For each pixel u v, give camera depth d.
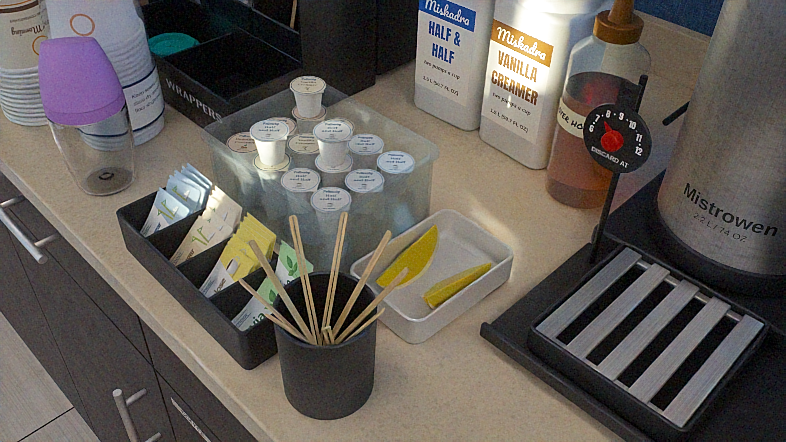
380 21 0.848
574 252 0.661
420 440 0.508
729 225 0.546
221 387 0.542
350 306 0.509
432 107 0.822
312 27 0.758
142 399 0.921
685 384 0.526
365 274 0.503
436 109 0.819
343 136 0.615
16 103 0.780
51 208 0.692
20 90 0.767
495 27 0.704
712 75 0.521
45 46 0.610
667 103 0.867
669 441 0.483
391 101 0.855
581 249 0.641
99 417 1.292
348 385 0.495
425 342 0.576
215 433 0.724
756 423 0.507
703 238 0.568
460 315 0.599
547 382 0.530
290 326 0.483
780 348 0.556
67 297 0.977
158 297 0.606
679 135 0.583
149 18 0.914
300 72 0.777
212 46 0.839
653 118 0.840
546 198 0.721
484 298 0.614
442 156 0.772
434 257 0.646
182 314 0.593
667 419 0.477
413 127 0.814
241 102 0.738
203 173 0.739
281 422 0.517
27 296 1.253
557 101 0.702
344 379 0.488
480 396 0.538
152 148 0.771
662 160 0.776
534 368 0.534
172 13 0.934
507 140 0.761
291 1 0.834
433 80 0.800
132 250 0.633
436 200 0.714
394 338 0.579
